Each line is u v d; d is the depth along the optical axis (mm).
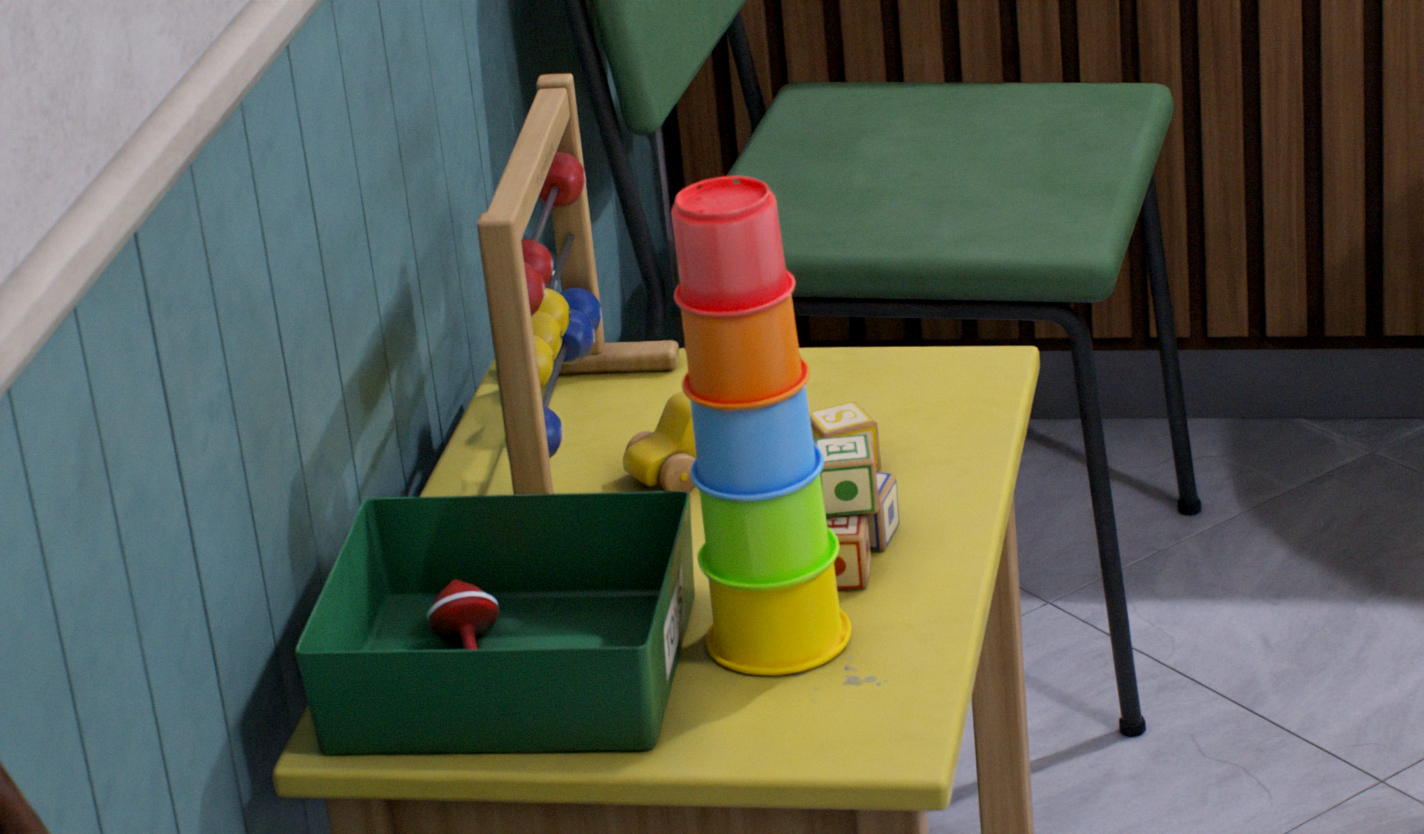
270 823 2345
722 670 2320
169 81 2177
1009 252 2947
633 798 2214
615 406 2710
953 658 2305
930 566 2424
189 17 2213
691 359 2232
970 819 3018
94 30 2051
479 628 2368
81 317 2011
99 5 2059
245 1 2321
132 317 2093
